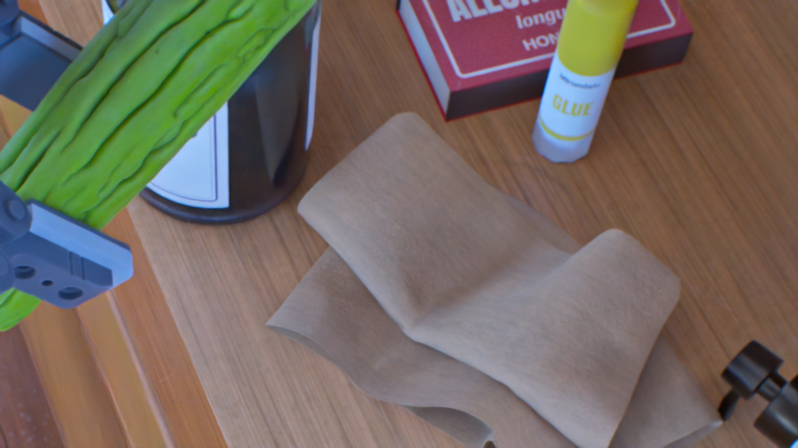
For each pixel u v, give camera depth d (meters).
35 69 0.427
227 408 0.632
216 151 0.616
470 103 0.687
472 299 0.637
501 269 0.648
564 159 0.681
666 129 0.692
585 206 0.674
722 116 0.695
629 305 0.601
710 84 0.703
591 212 0.673
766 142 0.689
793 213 0.672
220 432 0.628
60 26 0.719
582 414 0.586
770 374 0.586
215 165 0.625
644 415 0.617
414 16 0.700
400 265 0.642
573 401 0.587
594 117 0.659
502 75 0.678
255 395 0.634
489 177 0.681
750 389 0.585
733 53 0.711
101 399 0.943
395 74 0.706
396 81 0.704
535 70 0.679
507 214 0.654
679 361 0.627
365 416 0.630
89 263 0.407
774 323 0.648
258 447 0.624
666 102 0.699
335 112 0.697
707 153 0.686
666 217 0.672
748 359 0.585
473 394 0.600
